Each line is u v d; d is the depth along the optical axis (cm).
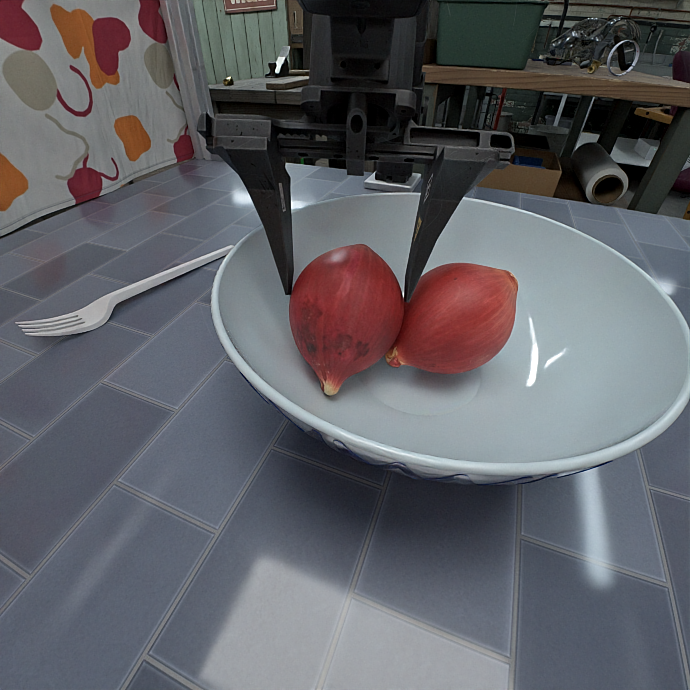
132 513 18.4
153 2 54.6
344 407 20.8
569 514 18.6
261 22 301.8
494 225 27.6
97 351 27.9
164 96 62.4
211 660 14.0
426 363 21.2
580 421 17.0
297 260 26.3
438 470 10.8
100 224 46.9
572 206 53.5
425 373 24.4
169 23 56.4
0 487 19.2
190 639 14.5
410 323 20.9
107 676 13.4
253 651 14.2
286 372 20.4
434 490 19.6
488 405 21.9
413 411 21.9
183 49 58.4
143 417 23.2
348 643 14.5
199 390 25.0
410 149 18.6
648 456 21.2
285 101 111.3
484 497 19.3
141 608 15.2
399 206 29.0
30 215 48.0
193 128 67.5
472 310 19.1
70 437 21.9
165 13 55.6
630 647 14.2
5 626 14.4
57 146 48.0
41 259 39.6
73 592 15.6
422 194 21.3
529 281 26.2
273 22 298.4
